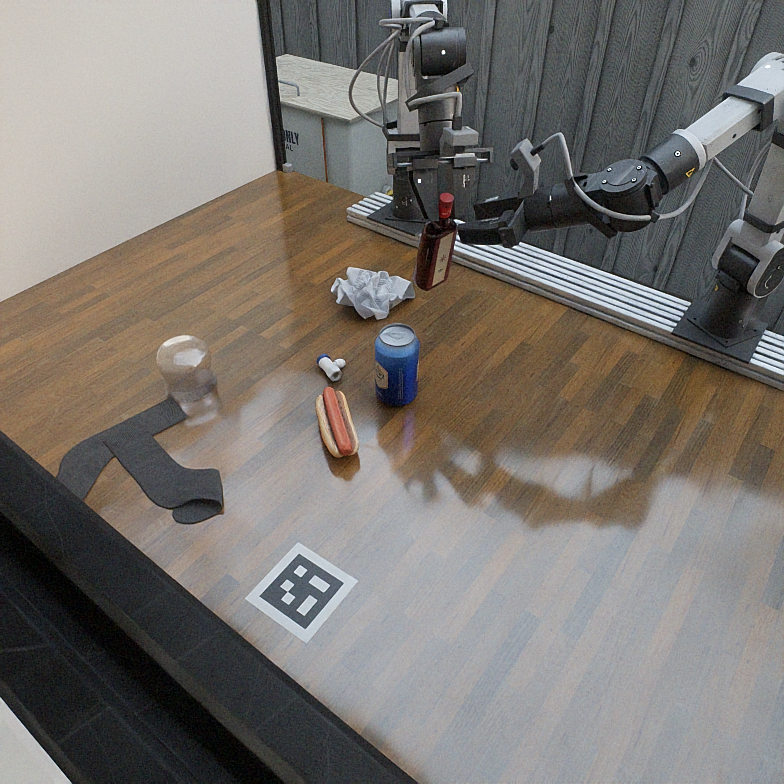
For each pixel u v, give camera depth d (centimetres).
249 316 114.6
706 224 246.0
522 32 247.1
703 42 212.6
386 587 75.1
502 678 67.3
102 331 111.1
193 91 131.8
